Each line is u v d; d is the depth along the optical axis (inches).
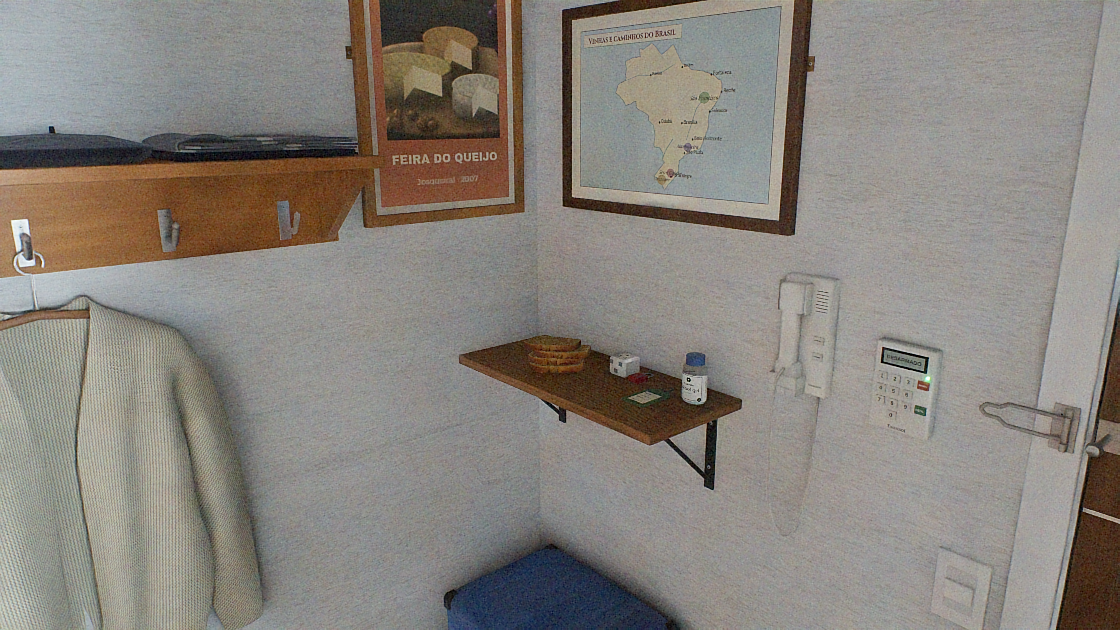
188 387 53.39
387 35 60.67
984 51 42.05
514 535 81.14
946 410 46.99
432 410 71.02
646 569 71.11
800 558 57.35
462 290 70.66
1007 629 45.85
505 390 76.44
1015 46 40.86
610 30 62.70
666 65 58.81
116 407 50.01
